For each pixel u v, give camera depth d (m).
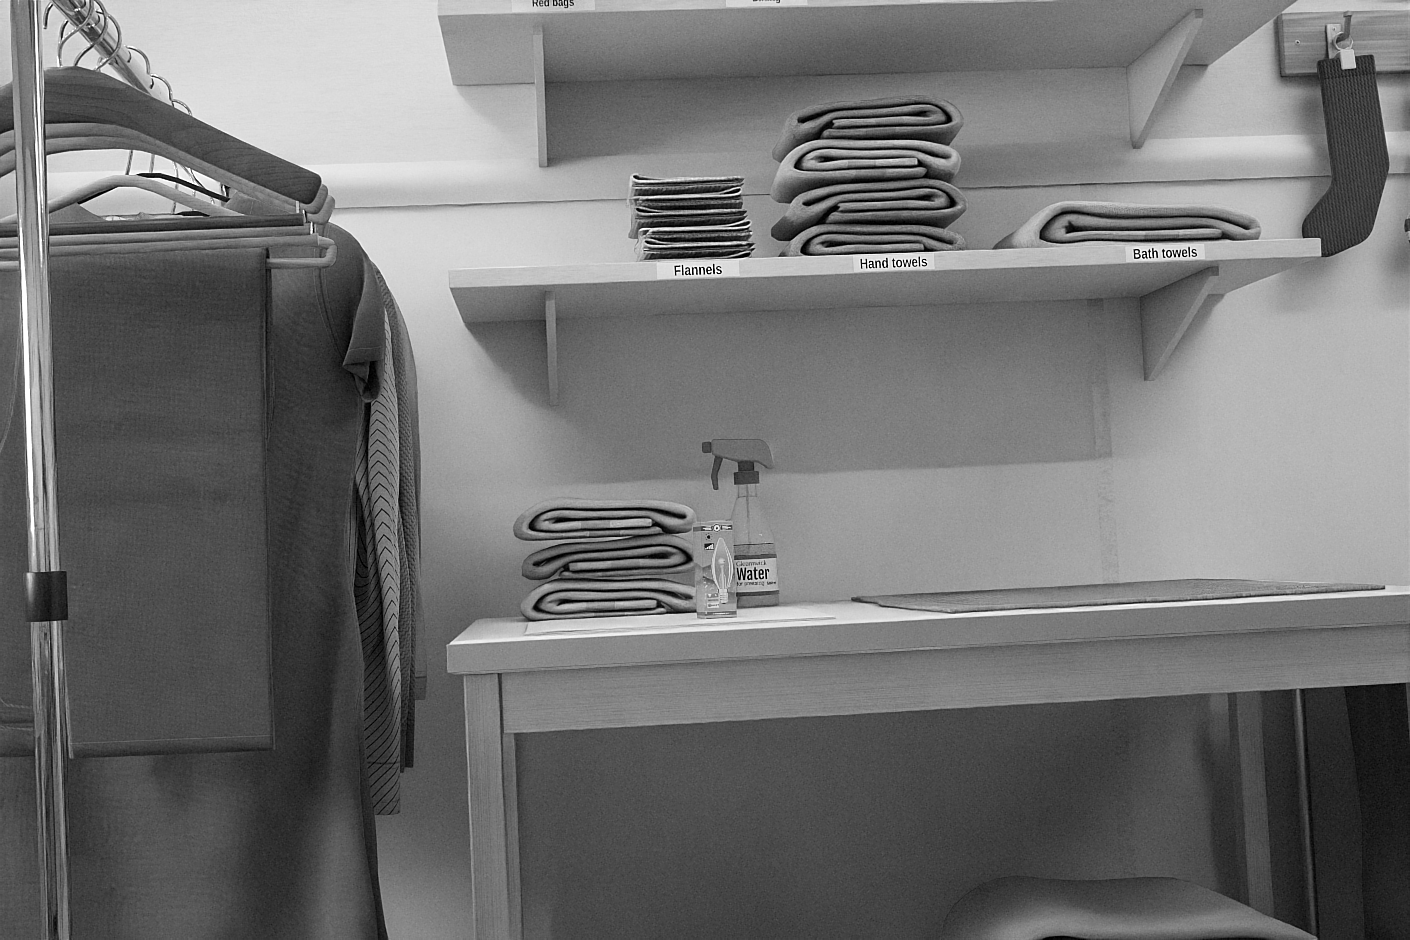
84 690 1.789
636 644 1.870
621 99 2.542
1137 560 2.573
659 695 1.902
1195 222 2.318
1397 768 2.316
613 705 1.898
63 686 1.473
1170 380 2.588
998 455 2.563
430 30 2.525
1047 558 2.562
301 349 1.939
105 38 1.730
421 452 2.498
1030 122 2.588
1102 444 2.575
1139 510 2.576
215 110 2.496
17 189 1.482
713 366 2.536
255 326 1.824
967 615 1.904
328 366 1.950
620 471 2.519
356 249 1.960
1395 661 1.968
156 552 1.802
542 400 2.515
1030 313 2.576
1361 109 2.574
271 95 2.503
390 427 2.052
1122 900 2.272
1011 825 2.541
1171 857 2.558
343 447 1.958
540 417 2.513
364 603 2.047
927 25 2.339
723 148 2.551
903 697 1.923
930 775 2.535
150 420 1.808
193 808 1.917
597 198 2.525
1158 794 2.560
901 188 2.301
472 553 2.497
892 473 2.550
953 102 2.581
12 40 1.486
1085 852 2.548
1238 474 2.590
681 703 1.904
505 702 1.889
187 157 1.656
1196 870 2.560
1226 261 2.272
